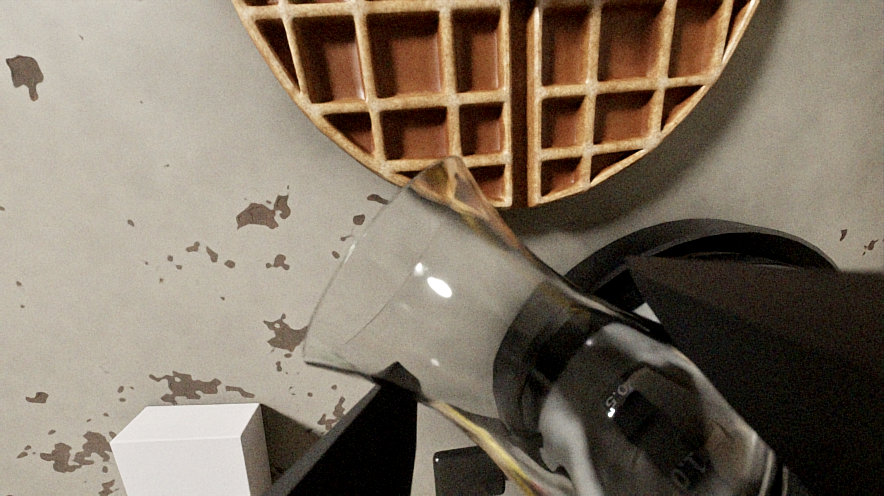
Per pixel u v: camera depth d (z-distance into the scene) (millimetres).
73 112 111
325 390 159
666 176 146
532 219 144
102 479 160
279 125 120
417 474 185
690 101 120
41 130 111
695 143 142
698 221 146
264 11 95
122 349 140
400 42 106
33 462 152
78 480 158
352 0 97
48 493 158
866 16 134
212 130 118
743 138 144
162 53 109
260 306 141
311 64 105
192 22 107
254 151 122
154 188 121
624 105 122
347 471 67
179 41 108
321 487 61
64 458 153
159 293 134
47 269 126
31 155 113
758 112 141
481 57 111
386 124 113
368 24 101
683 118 121
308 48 104
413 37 106
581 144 121
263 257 135
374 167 113
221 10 107
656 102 118
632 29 114
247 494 148
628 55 116
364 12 98
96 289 130
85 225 123
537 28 106
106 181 119
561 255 152
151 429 138
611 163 128
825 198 160
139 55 108
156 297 134
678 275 51
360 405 79
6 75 106
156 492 141
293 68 105
